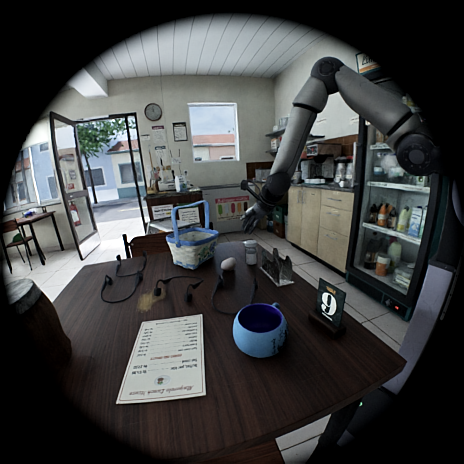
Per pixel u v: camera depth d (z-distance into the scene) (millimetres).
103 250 3322
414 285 1197
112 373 344
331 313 408
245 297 558
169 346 406
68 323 478
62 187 2539
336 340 391
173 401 296
